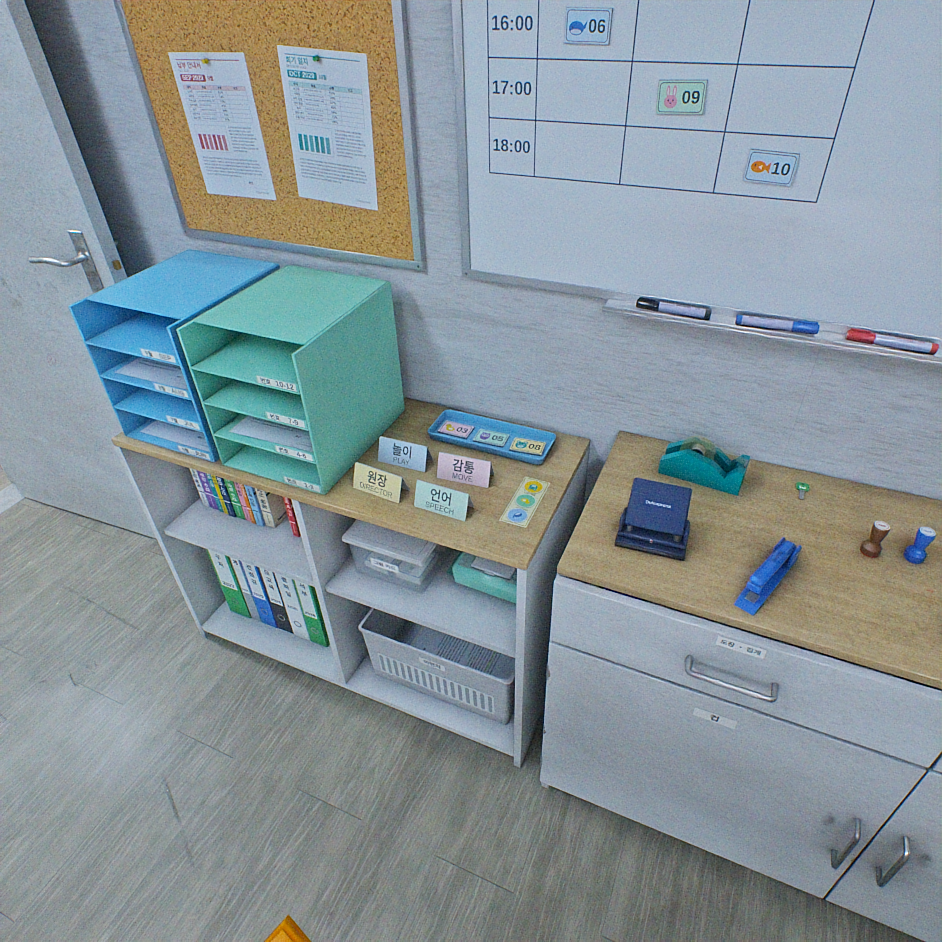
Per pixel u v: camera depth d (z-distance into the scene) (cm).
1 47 128.1
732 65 93.1
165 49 128.7
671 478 124.9
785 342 113.8
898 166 92.1
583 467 142.2
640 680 113.2
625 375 130.4
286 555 157.1
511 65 104.9
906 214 95.0
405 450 135.0
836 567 106.2
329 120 123.2
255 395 129.4
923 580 103.6
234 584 180.5
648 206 108.9
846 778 106.2
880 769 101.7
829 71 89.1
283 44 118.3
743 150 98.7
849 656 93.7
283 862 143.3
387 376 141.5
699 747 117.5
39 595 205.6
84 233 149.7
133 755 163.4
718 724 111.5
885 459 118.7
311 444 129.1
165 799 154.7
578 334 129.4
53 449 213.5
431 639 179.8
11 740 167.4
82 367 180.7
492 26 102.8
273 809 152.2
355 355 127.9
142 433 147.4
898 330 104.3
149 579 209.7
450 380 149.5
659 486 111.1
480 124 112.3
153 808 153.1
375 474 128.1
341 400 127.0
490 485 130.8
